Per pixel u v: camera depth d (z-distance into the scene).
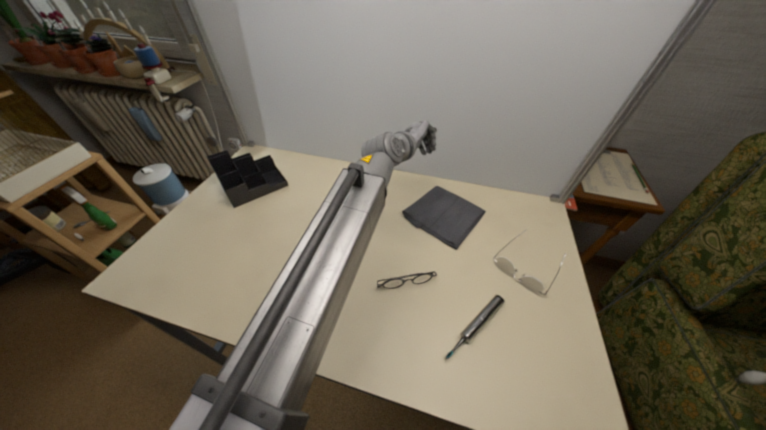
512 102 0.658
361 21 0.626
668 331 0.796
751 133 0.940
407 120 0.771
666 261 0.847
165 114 1.499
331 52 0.695
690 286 0.765
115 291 0.608
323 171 0.909
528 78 0.612
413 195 0.826
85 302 1.416
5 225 1.068
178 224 0.746
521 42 0.569
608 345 1.008
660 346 0.811
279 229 0.733
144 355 1.240
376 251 0.683
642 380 0.851
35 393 1.138
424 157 0.845
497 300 0.569
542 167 0.757
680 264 0.801
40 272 1.541
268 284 0.620
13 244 1.526
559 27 0.535
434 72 0.660
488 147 0.760
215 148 1.803
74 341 1.282
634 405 0.866
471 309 0.578
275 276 0.634
